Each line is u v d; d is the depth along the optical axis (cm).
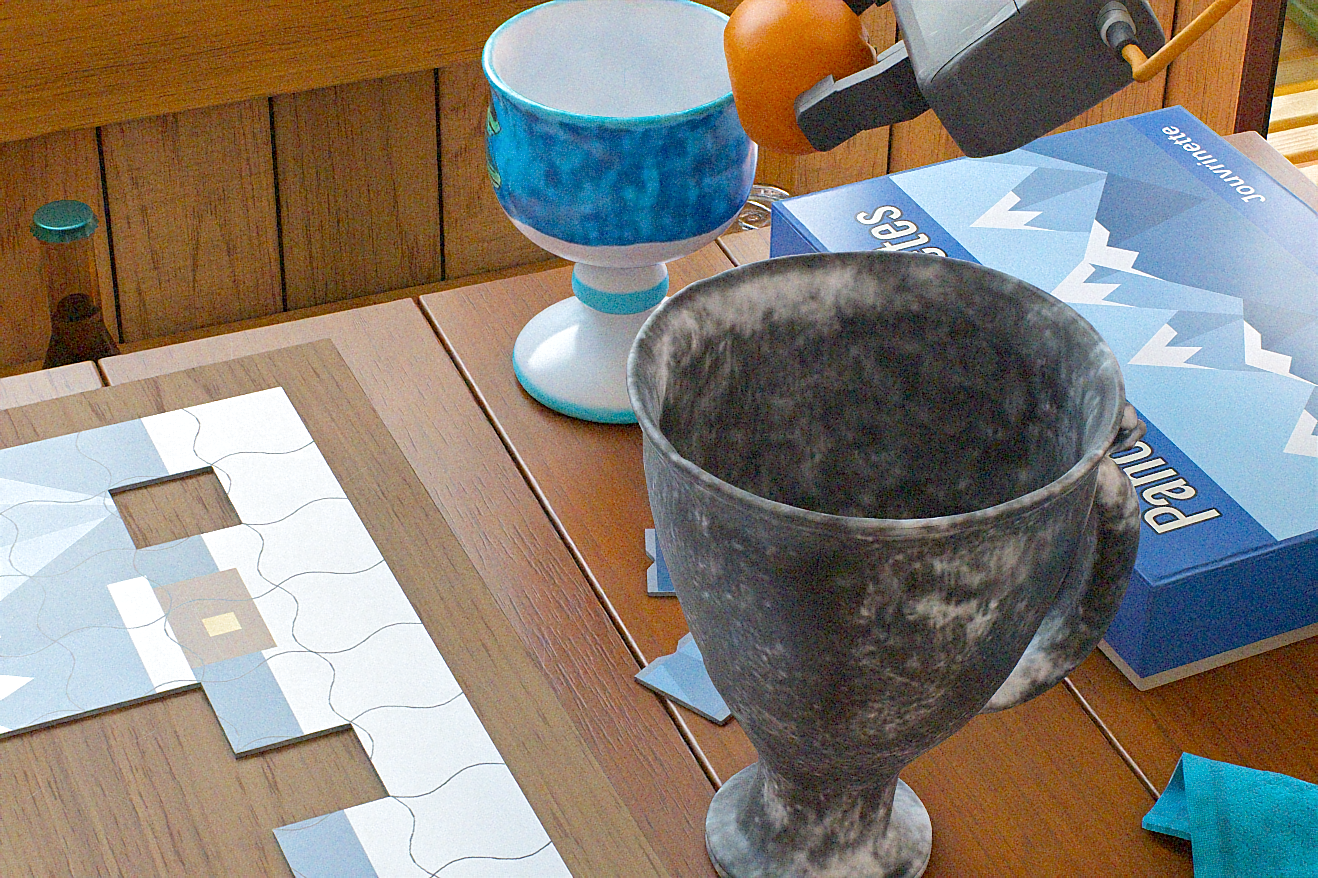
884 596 82.1
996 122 95.0
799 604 82.8
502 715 100.2
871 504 94.5
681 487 83.4
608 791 97.2
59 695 100.4
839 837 92.8
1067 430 88.8
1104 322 112.2
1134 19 94.8
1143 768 99.1
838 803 92.0
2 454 111.7
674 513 84.5
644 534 109.3
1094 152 122.8
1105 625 93.0
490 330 120.3
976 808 97.4
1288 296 113.9
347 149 170.6
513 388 116.9
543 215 109.3
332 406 115.0
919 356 92.5
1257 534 101.5
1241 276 115.0
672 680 102.1
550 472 112.4
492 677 101.8
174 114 165.1
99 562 106.4
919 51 96.5
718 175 109.0
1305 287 114.4
